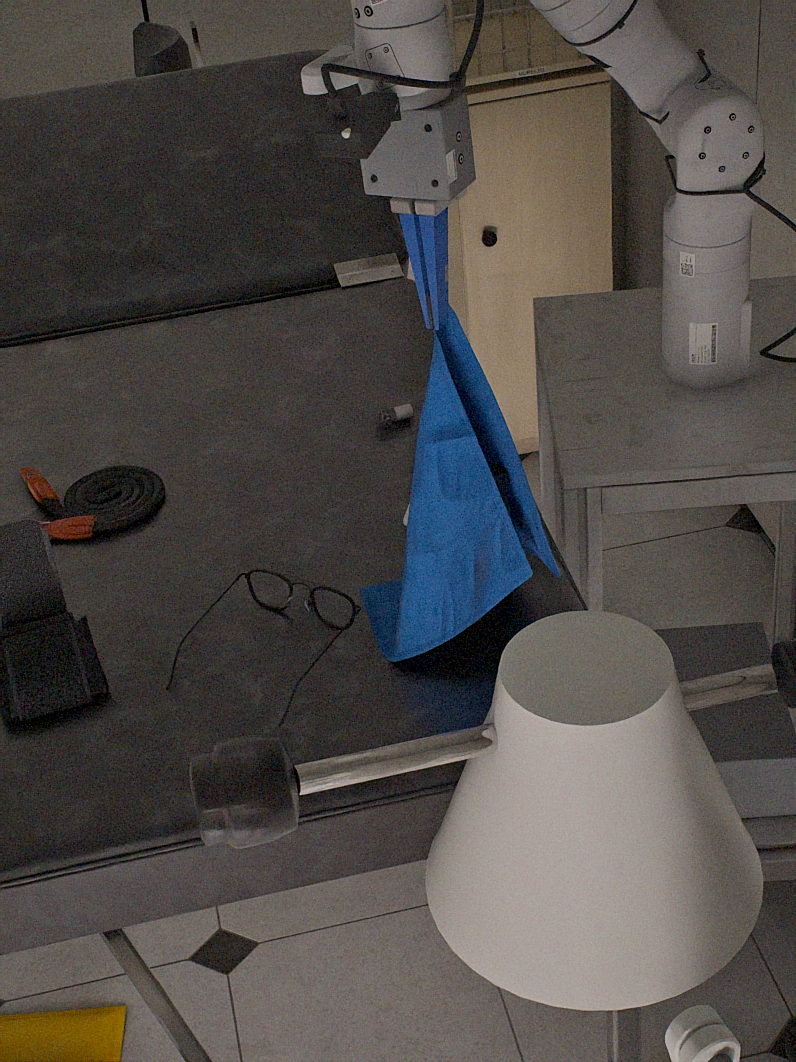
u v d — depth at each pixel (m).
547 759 0.946
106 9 2.844
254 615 1.630
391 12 1.263
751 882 1.029
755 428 1.788
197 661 1.582
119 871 1.424
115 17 2.854
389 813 1.453
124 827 1.423
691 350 1.837
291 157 2.314
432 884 1.059
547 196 2.788
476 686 1.521
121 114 2.368
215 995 2.164
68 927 1.448
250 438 1.888
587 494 1.760
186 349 2.069
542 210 2.800
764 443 1.764
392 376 1.973
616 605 2.725
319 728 1.495
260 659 1.576
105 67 2.897
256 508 1.776
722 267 1.776
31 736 1.519
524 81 2.685
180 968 2.205
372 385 1.960
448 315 1.433
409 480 1.795
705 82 1.708
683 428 1.800
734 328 1.826
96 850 1.416
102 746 1.501
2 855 1.410
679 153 1.704
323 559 1.693
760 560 2.786
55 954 2.243
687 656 2.232
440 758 0.974
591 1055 2.041
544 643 0.981
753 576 2.754
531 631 0.996
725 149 1.697
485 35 2.797
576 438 1.803
